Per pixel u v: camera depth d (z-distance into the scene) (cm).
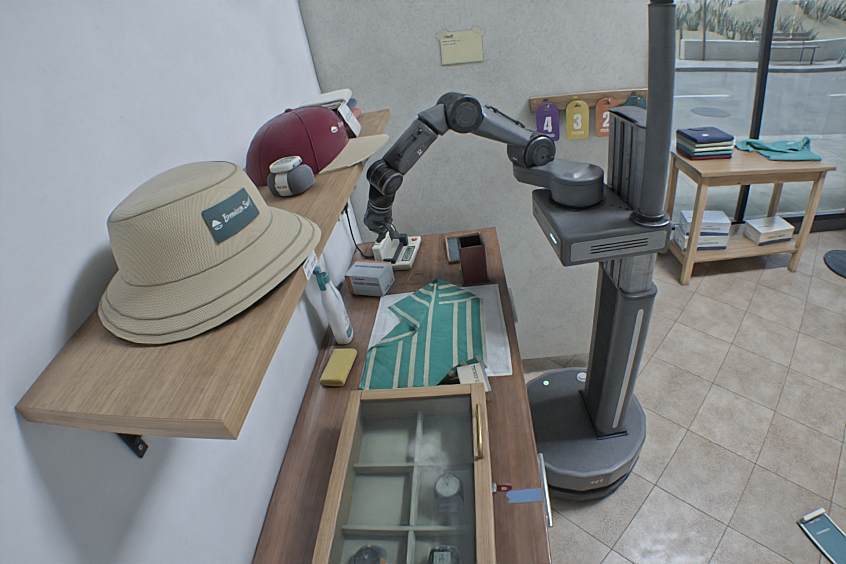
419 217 156.4
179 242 34.4
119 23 45.5
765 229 219.3
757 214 282.8
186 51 61.7
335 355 103.7
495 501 68.0
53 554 30.3
